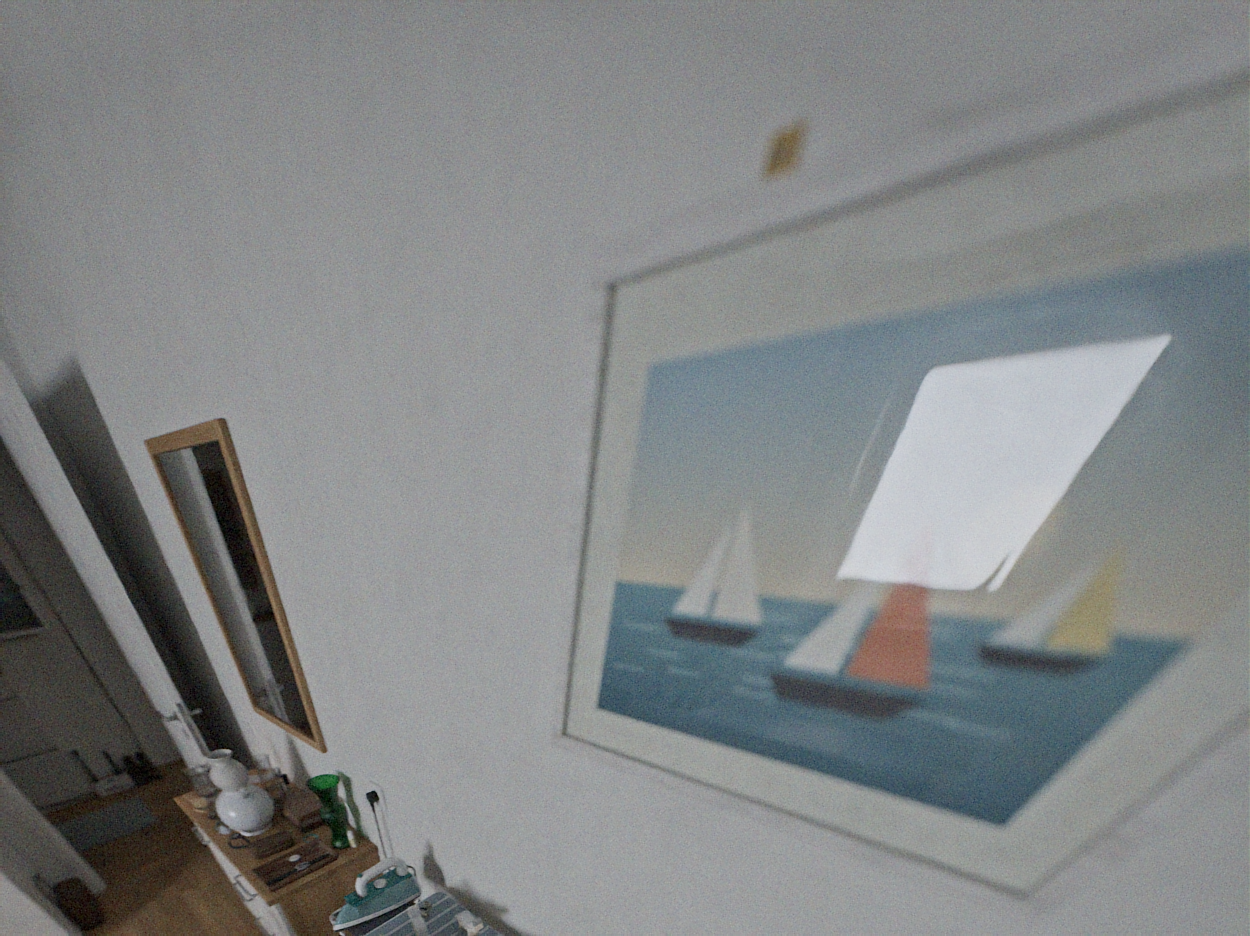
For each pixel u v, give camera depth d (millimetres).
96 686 3429
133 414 1235
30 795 3307
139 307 954
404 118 455
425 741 1029
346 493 795
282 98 529
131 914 2581
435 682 891
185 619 1869
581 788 756
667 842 686
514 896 1103
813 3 277
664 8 315
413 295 538
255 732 1990
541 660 679
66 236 1015
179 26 574
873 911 524
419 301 536
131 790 3672
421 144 456
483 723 851
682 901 725
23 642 3061
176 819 3317
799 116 300
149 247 833
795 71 292
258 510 1031
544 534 574
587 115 366
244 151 598
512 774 867
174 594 1801
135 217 818
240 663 1628
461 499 635
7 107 924
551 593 610
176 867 2890
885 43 268
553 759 768
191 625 1852
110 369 1196
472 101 412
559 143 386
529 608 647
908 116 274
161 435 1139
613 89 350
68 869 2558
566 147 384
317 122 515
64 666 3256
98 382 1290
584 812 780
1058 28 235
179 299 848
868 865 503
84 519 1429
